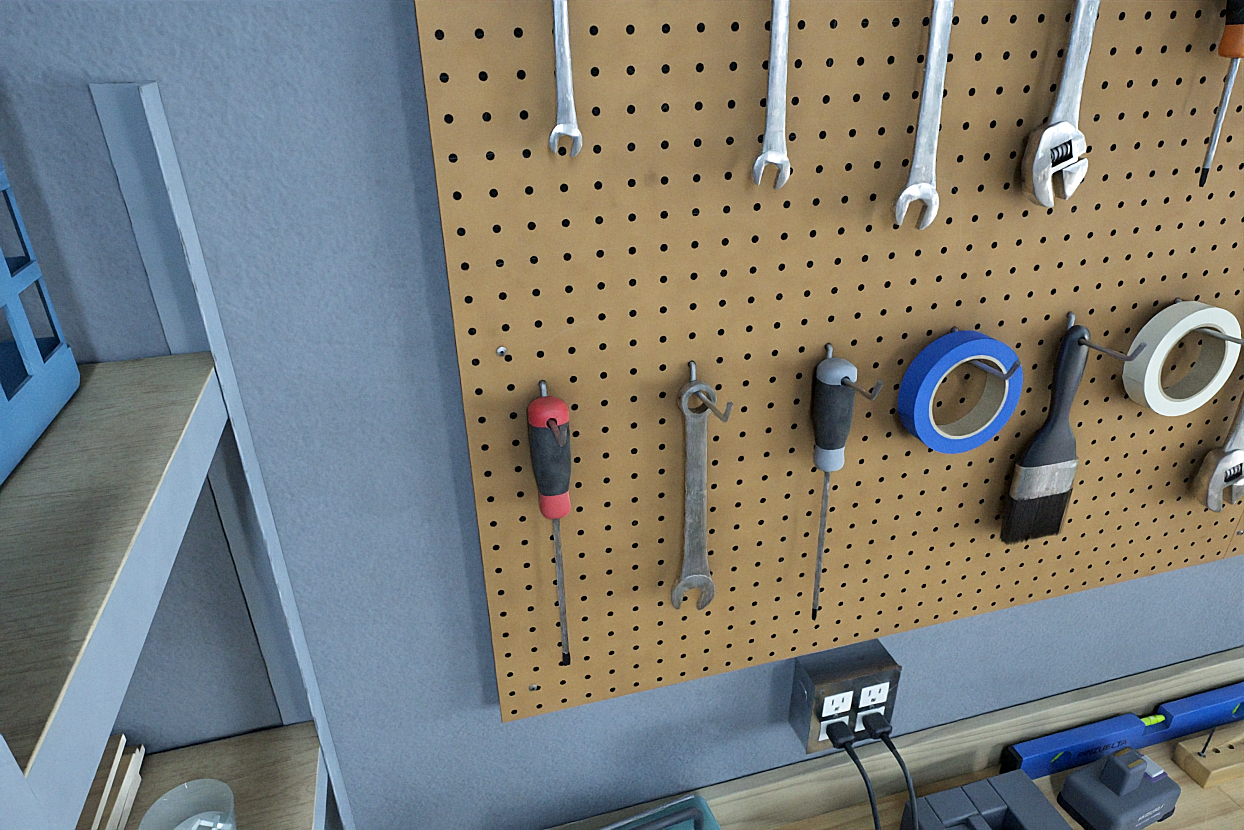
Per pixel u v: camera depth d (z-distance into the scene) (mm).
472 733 812
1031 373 762
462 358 599
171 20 480
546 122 539
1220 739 1062
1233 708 1110
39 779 259
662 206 588
